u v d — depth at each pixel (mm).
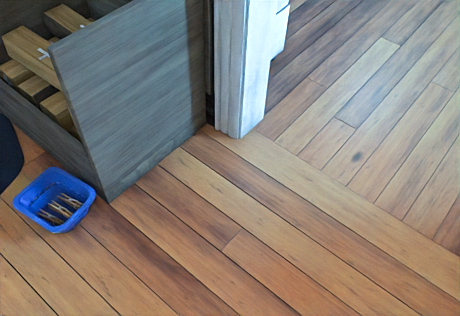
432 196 1080
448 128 1229
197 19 929
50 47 686
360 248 984
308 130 1210
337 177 1110
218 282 925
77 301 892
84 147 882
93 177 981
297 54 1423
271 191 1077
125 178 1037
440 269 957
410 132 1216
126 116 914
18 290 903
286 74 1359
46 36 1197
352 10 1595
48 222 1000
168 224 1011
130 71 849
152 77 913
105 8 1198
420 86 1339
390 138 1199
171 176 1099
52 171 1013
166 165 1120
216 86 1073
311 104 1279
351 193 1079
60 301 891
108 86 822
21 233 987
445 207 1060
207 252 969
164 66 925
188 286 918
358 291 920
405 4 1630
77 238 982
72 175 1093
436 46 1470
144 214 1026
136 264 946
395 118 1249
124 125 925
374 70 1382
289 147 1169
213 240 988
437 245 994
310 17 1560
